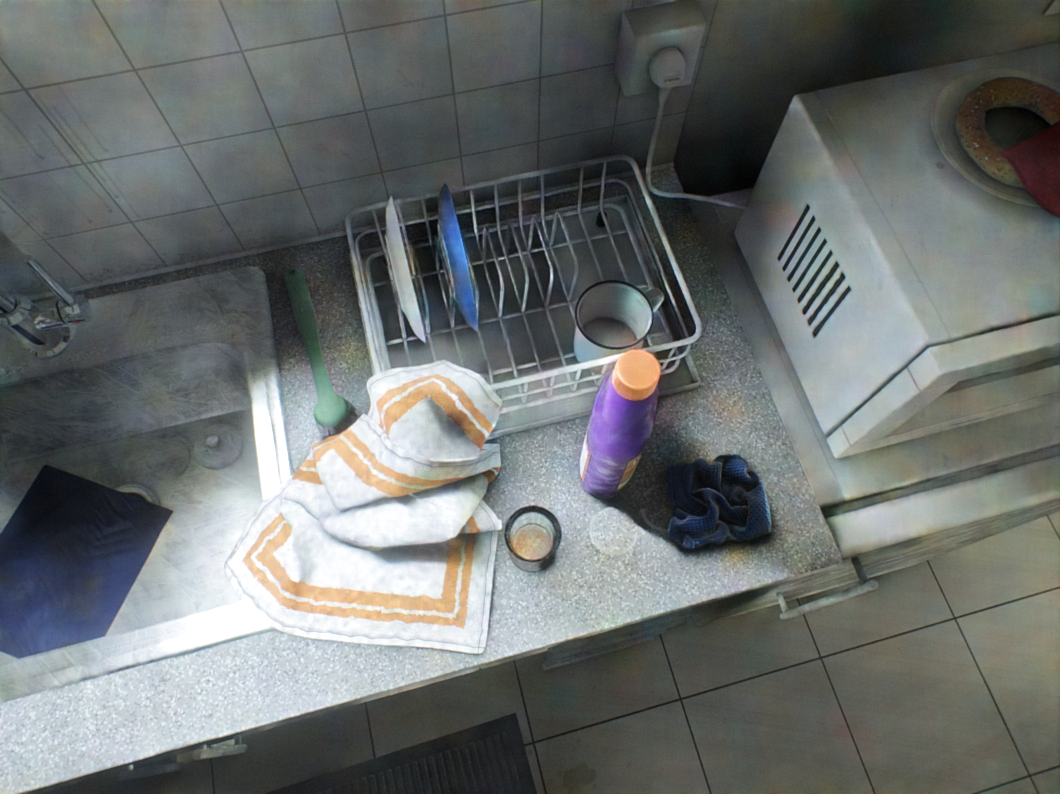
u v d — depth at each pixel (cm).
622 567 80.9
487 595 78.8
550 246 94.2
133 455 103.1
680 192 101.3
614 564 81.0
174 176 81.6
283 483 83.3
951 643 164.3
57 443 102.3
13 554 97.3
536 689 159.5
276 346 91.1
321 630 77.4
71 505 100.0
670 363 90.5
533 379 77.3
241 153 81.1
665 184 101.8
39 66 66.0
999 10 93.6
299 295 92.0
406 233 98.1
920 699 159.6
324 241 97.4
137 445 103.7
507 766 153.2
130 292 93.5
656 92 89.4
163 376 95.1
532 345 88.5
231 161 81.7
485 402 77.0
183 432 104.5
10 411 93.1
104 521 99.0
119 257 90.9
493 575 80.4
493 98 83.4
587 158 97.1
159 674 75.9
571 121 90.1
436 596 77.4
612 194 101.0
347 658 76.8
